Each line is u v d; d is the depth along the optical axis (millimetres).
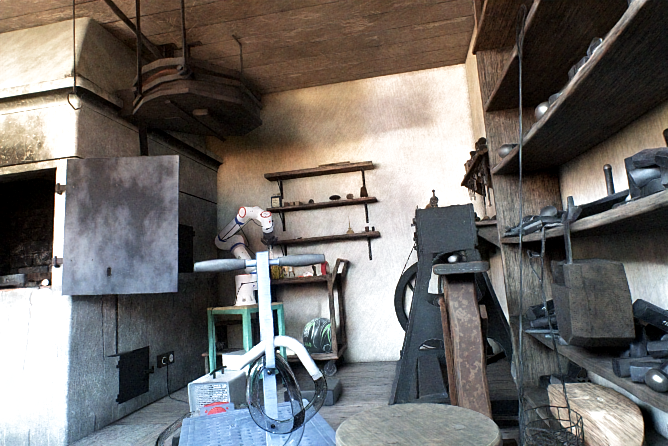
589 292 879
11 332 2302
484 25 1671
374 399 2554
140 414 2643
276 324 3739
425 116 3790
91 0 2583
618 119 1108
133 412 2740
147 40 2828
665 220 829
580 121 1099
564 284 978
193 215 3588
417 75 3840
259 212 3156
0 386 2279
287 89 4004
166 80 2365
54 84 2352
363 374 3214
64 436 2191
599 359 962
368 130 3863
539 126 1129
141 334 2829
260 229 3938
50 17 2707
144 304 2875
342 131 3903
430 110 3788
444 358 3082
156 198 2288
